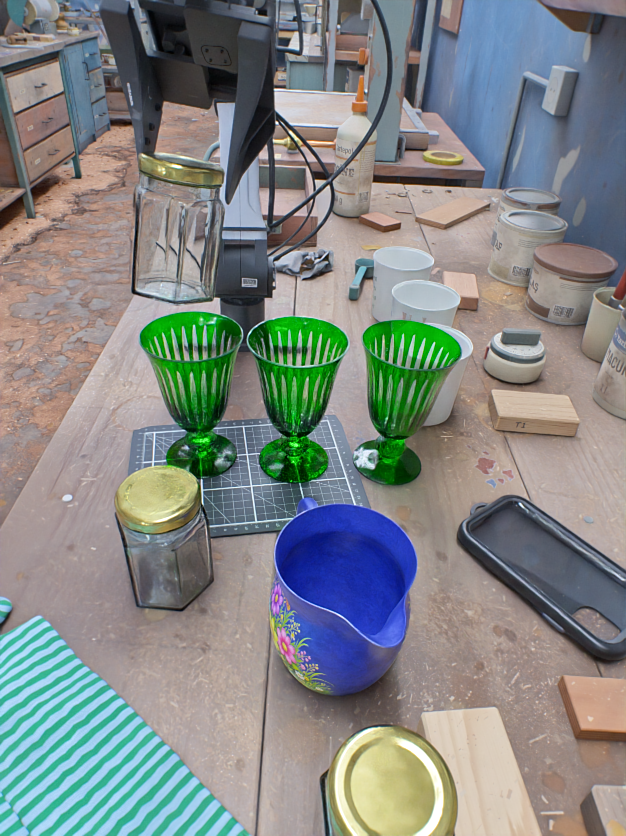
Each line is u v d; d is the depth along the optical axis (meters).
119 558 0.525
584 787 0.392
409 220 1.304
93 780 0.378
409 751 0.306
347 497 0.597
